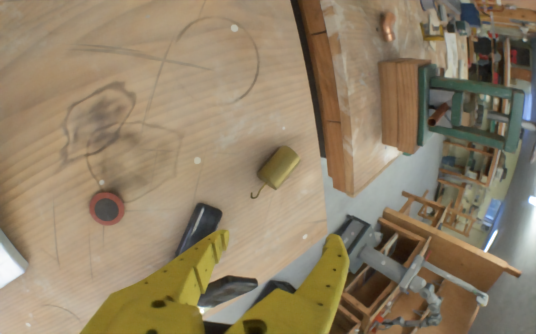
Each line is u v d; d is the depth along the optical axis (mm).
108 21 113
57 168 123
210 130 189
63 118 117
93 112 130
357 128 344
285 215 275
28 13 70
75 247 143
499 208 3563
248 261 264
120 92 138
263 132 220
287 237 291
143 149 161
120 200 157
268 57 197
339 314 2220
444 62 603
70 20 95
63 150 123
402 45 374
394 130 369
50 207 125
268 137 226
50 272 130
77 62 111
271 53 198
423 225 2252
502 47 2169
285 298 51
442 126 304
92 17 105
